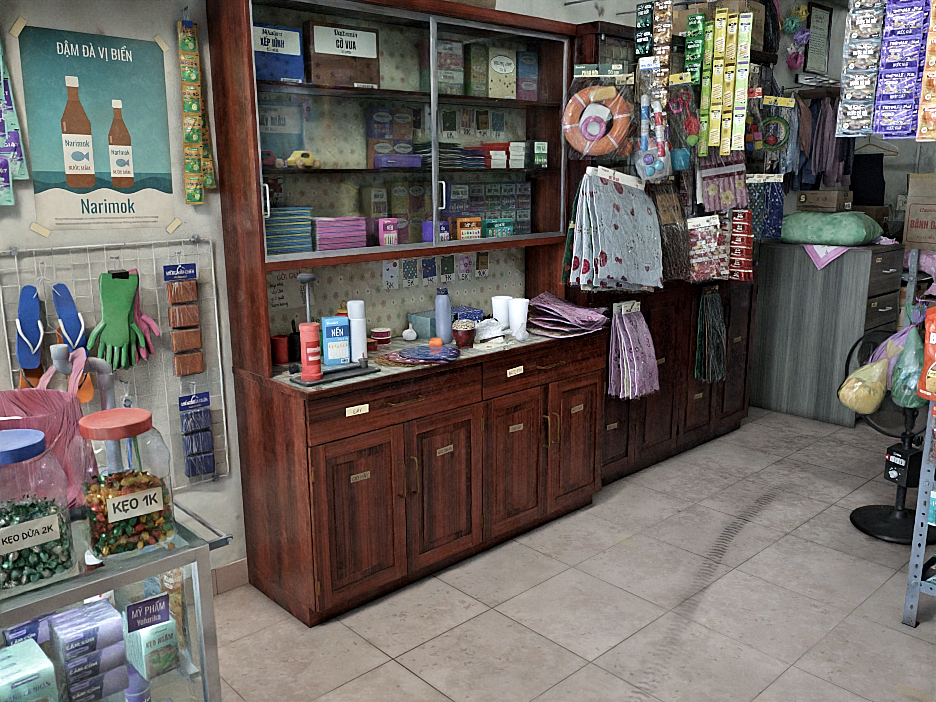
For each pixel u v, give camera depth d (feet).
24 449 3.956
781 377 16.921
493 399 10.302
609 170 11.348
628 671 8.289
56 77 7.770
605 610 9.441
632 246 11.365
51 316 8.081
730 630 9.012
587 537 11.321
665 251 12.243
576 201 11.208
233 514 9.850
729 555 10.762
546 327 11.101
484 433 10.286
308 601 9.032
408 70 10.536
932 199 17.084
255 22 8.636
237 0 8.135
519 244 11.313
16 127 7.530
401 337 11.056
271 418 8.999
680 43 12.331
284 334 9.893
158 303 8.758
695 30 12.225
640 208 11.704
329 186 9.998
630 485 13.176
